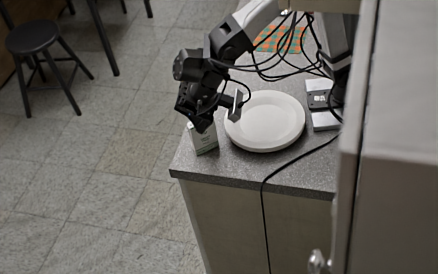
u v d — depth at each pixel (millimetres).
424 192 432
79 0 3727
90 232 2328
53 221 2397
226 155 1341
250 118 1399
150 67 3090
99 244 2278
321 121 1355
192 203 1430
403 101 452
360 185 448
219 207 1407
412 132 427
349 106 458
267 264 1575
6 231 2393
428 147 414
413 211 455
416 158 408
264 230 1375
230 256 1602
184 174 1334
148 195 2430
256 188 1293
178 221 2308
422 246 491
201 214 1461
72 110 2914
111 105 2901
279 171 1282
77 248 2279
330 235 1360
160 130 2715
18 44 2632
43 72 3053
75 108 2841
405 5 547
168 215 2337
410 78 471
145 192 2445
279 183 1257
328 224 1325
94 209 2415
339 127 1347
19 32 2708
